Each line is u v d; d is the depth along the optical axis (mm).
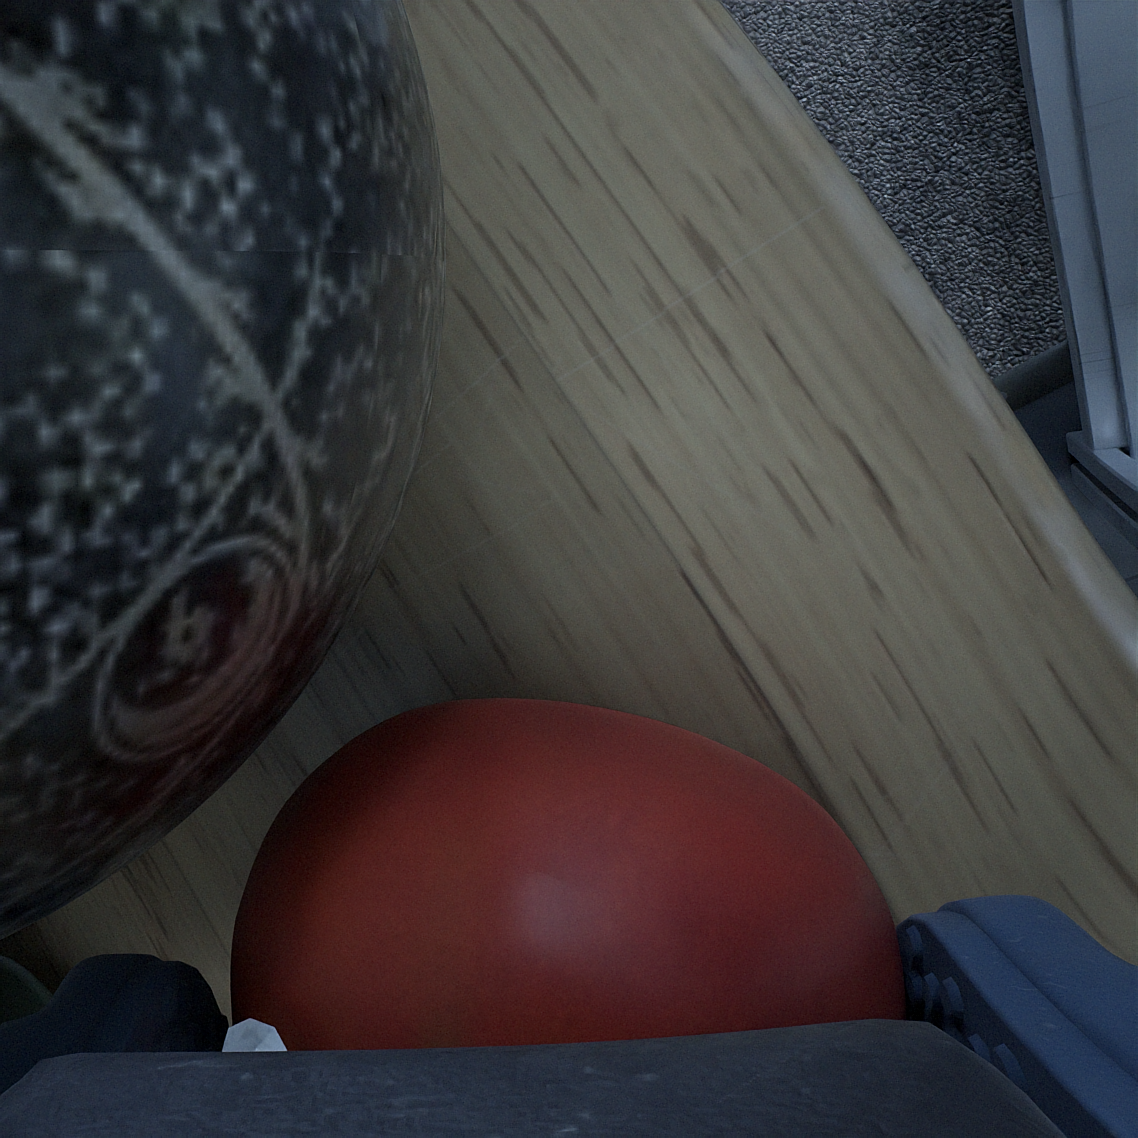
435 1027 79
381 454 75
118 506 56
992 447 99
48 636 57
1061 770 100
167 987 100
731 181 108
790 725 114
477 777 89
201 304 56
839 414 106
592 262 116
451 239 124
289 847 96
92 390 53
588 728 93
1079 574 97
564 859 80
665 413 115
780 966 74
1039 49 647
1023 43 657
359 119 66
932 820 107
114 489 56
